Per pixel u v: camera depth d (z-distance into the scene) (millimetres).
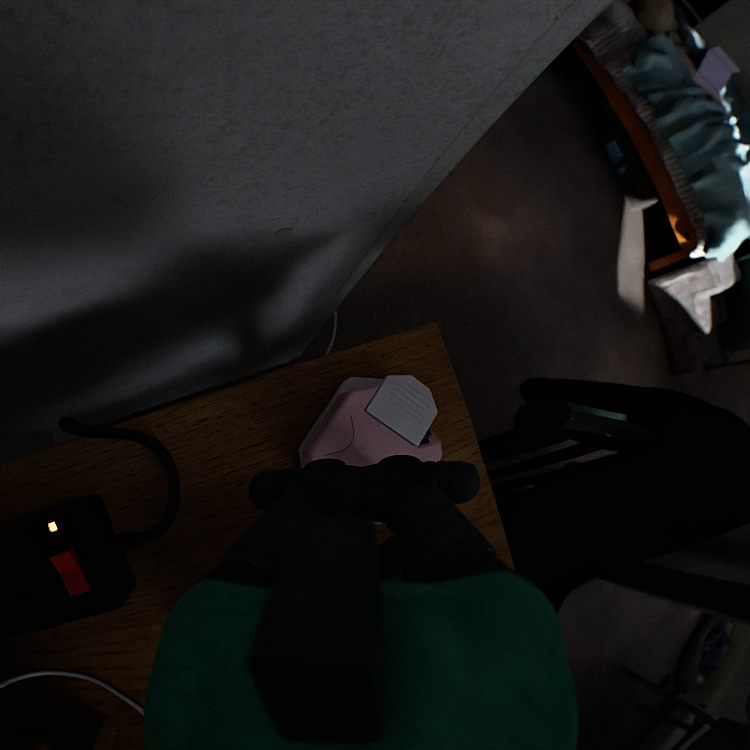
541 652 59
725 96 1320
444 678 50
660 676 1326
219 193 181
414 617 63
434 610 65
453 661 54
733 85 1449
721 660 1357
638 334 1425
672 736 1131
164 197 163
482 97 165
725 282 1190
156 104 105
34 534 149
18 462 175
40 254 151
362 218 282
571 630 1161
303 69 118
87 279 200
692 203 1198
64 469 185
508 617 62
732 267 1242
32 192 111
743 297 1315
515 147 1340
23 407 387
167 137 125
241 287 335
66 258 167
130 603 186
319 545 57
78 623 171
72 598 151
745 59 1375
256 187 190
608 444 310
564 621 1154
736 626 1484
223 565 88
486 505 266
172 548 200
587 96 1613
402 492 123
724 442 269
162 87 99
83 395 472
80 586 152
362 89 140
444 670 52
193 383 758
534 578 565
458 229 1191
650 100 1127
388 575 143
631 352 1394
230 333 482
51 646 161
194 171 154
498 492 611
